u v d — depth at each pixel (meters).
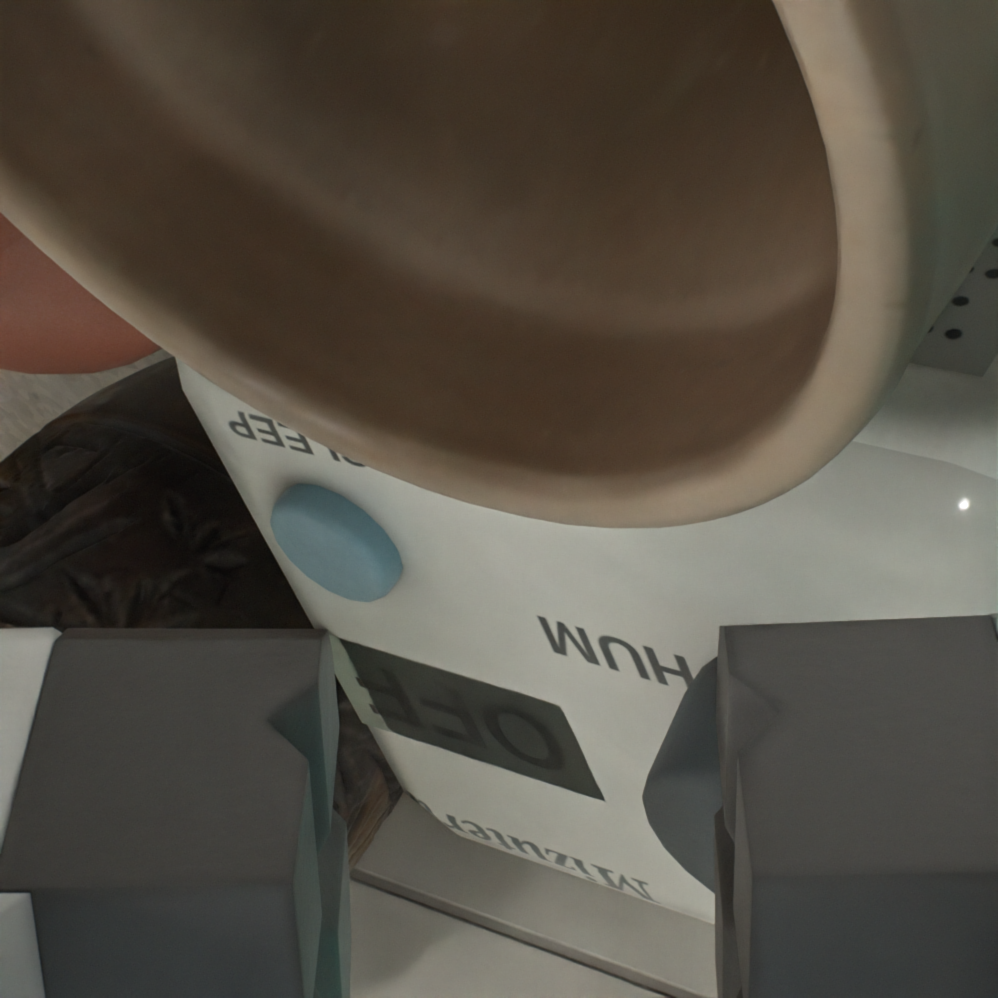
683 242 0.250
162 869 0.087
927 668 0.095
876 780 0.090
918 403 0.285
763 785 0.090
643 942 0.471
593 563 0.320
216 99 0.265
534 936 0.479
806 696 0.094
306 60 0.267
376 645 0.367
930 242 0.195
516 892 0.487
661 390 0.242
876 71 0.182
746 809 0.089
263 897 0.087
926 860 0.086
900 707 0.093
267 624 0.427
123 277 0.260
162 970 0.088
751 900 0.087
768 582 0.302
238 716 0.094
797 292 0.234
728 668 0.096
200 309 0.260
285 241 0.264
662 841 0.322
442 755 0.381
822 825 0.088
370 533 0.341
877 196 0.189
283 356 0.259
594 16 0.268
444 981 0.479
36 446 0.451
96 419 0.451
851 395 0.207
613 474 0.238
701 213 0.250
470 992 0.475
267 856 0.087
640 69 0.263
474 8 0.269
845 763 0.091
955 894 0.086
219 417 0.344
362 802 0.443
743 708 0.095
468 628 0.349
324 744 0.098
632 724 0.343
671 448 0.234
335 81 0.267
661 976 0.465
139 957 0.088
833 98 0.183
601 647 0.333
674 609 0.317
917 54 0.185
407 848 0.503
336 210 0.265
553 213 0.260
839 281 0.198
